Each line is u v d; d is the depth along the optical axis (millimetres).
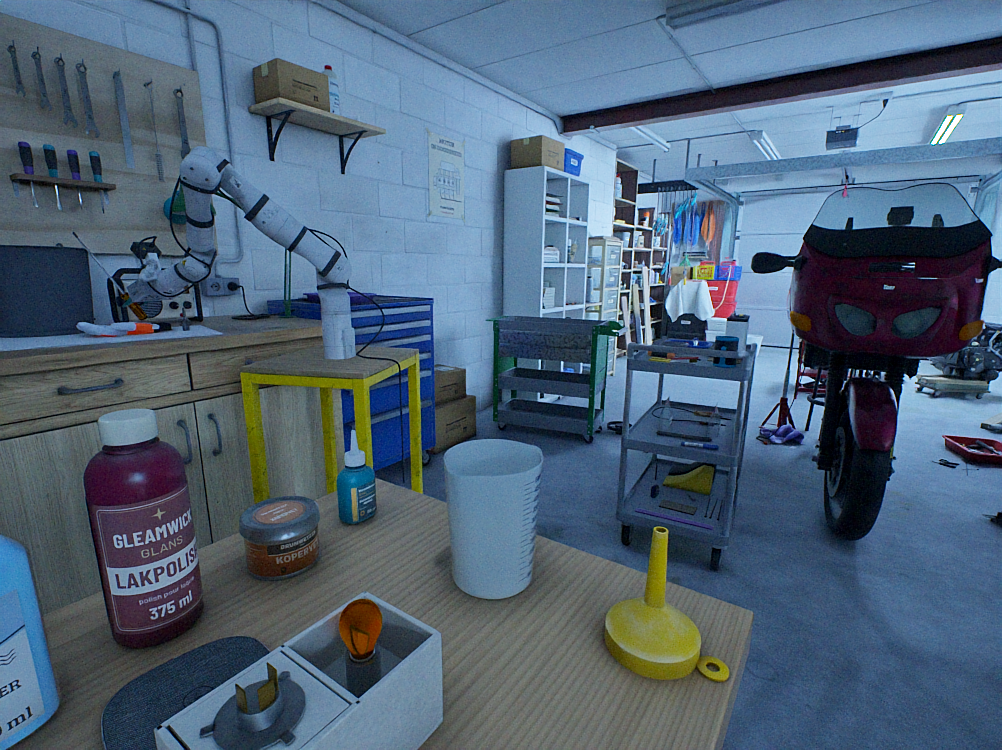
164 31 1938
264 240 2375
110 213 1842
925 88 3659
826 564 1954
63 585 1388
